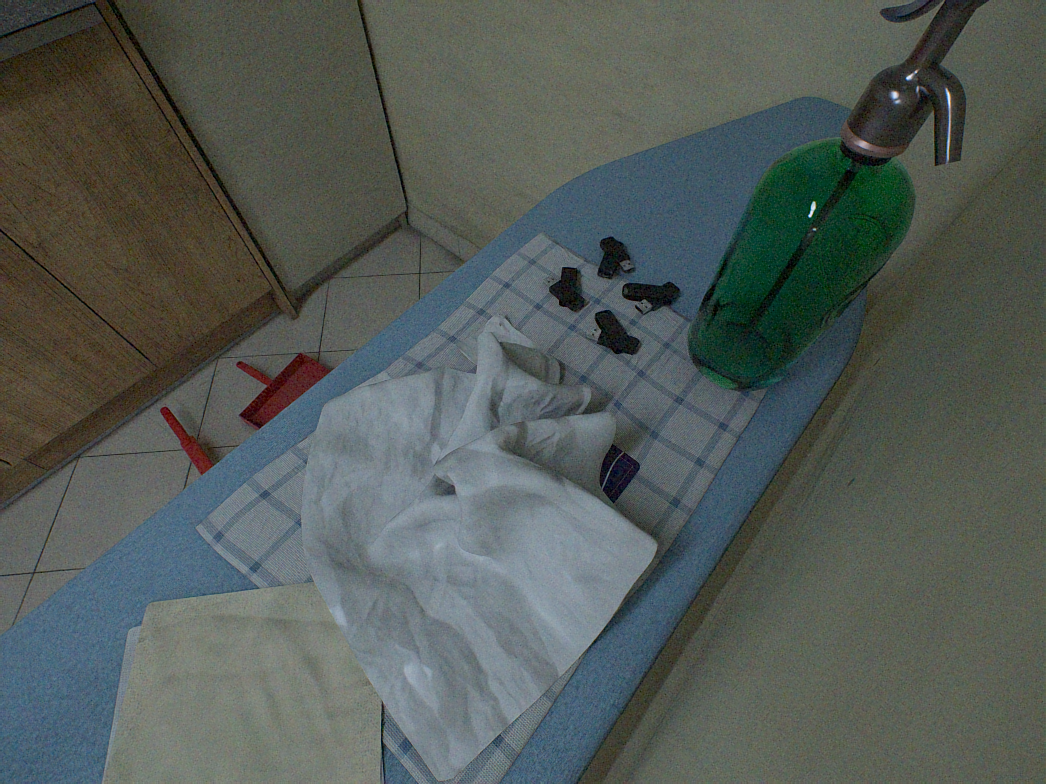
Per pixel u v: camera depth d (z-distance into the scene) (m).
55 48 0.882
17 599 1.223
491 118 1.224
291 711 0.354
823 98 0.751
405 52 1.269
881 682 0.171
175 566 0.404
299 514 0.423
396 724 0.351
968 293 0.401
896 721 0.152
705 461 0.446
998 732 0.120
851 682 0.186
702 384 0.485
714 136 0.673
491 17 1.035
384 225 1.724
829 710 0.187
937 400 0.301
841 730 0.173
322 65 1.260
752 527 0.541
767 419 0.468
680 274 0.555
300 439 0.458
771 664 0.260
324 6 1.188
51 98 0.913
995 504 0.181
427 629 0.362
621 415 0.469
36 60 0.873
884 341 0.582
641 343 0.509
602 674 0.367
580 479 0.417
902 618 0.184
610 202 0.611
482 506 0.343
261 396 1.452
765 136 0.673
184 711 0.355
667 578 0.399
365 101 1.406
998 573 0.156
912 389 0.360
